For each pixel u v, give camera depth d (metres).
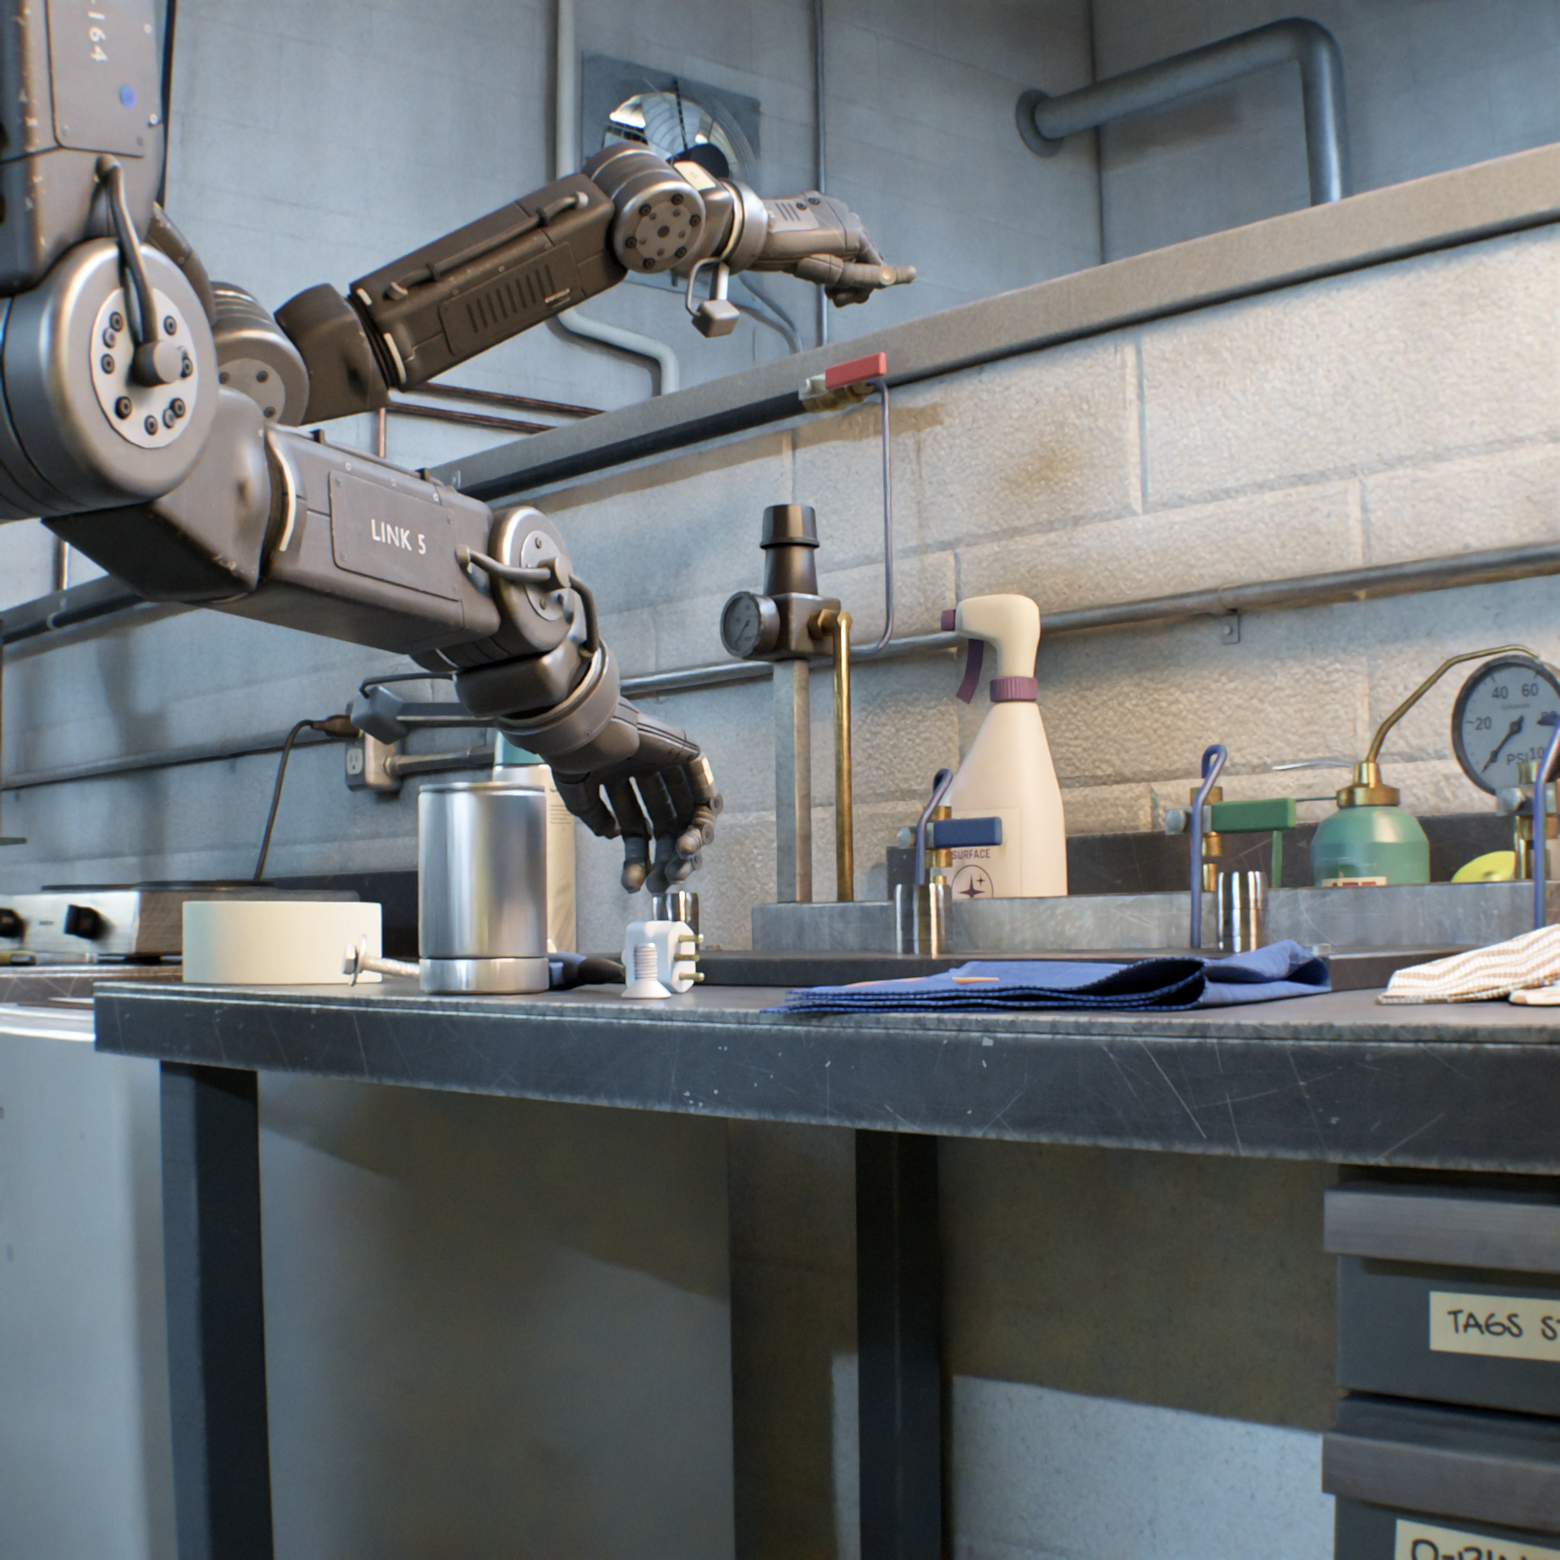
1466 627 1.481
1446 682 1.492
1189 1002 0.869
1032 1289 1.759
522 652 1.013
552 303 1.403
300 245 4.201
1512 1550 0.671
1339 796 1.399
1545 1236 0.645
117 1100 1.466
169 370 0.744
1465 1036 0.661
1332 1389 1.536
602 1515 1.703
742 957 1.275
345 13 4.288
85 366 0.721
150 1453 1.454
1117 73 5.765
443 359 1.388
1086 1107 0.775
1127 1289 1.685
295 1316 1.538
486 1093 1.058
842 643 1.614
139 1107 1.471
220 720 2.849
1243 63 5.120
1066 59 5.757
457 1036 1.078
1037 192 5.639
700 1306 1.781
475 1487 1.627
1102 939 1.400
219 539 0.808
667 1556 1.742
